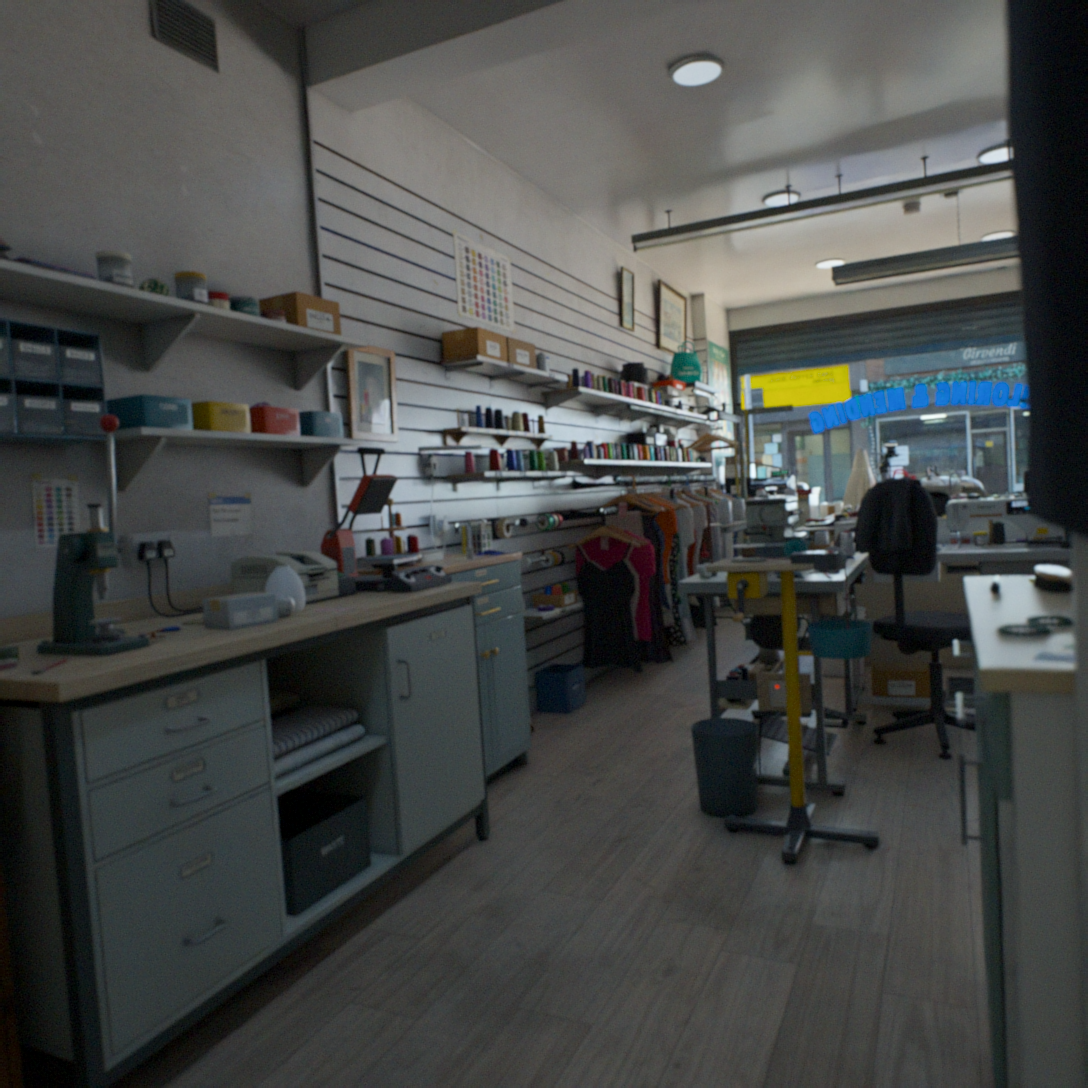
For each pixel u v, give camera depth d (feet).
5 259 5.816
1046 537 12.280
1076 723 3.075
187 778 5.664
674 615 17.585
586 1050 5.629
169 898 5.504
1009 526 13.710
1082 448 2.275
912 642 11.289
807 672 16.298
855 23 10.467
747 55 11.084
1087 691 2.918
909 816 9.143
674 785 10.550
